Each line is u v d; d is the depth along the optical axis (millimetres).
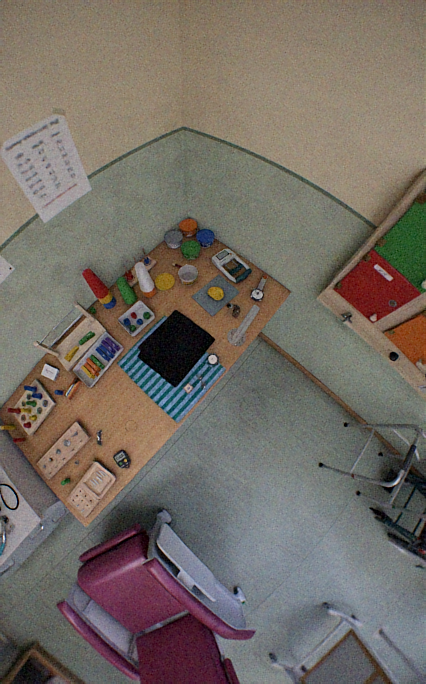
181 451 1582
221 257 1160
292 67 340
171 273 1161
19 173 423
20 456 862
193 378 1001
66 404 951
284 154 594
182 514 1439
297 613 1137
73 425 901
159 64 432
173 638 672
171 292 1128
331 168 531
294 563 1306
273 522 1424
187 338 1049
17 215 507
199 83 514
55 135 421
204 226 1223
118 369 1008
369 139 386
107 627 720
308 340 1388
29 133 363
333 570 1264
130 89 455
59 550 1272
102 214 781
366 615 1065
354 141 418
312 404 1700
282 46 301
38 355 984
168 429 938
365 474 1522
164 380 995
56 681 698
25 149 387
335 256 788
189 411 964
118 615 777
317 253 844
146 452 906
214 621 683
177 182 968
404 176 394
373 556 1277
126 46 329
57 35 215
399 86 237
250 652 1002
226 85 481
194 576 917
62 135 436
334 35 223
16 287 667
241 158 711
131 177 752
